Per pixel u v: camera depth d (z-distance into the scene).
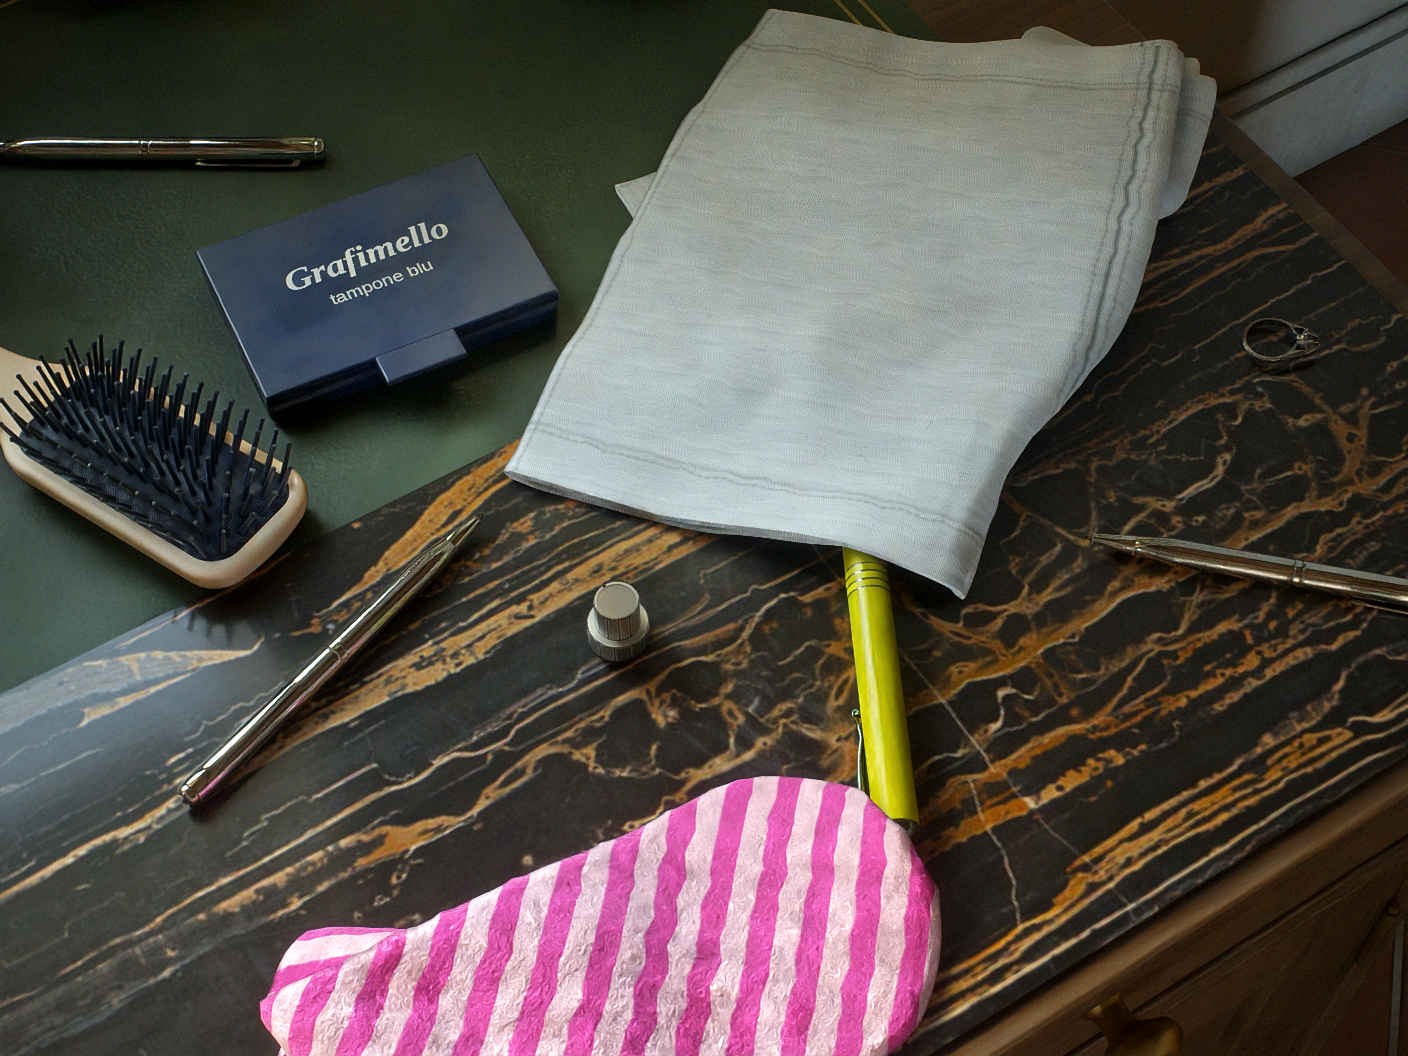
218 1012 0.642
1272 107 1.763
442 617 0.718
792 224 0.804
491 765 0.687
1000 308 0.775
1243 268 0.800
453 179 0.808
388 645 0.712
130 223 0.817
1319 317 0.788
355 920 0.658
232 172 0.832
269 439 0.761
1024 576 0.726
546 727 0.695
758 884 0.658
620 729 0.694
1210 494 0.744
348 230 0.794
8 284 0.801
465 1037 0.617
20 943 0.654
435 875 0.666
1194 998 0.851
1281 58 1.743
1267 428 0.760
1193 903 0.664
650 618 0.717
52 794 0.682
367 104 0.851
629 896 0.649
